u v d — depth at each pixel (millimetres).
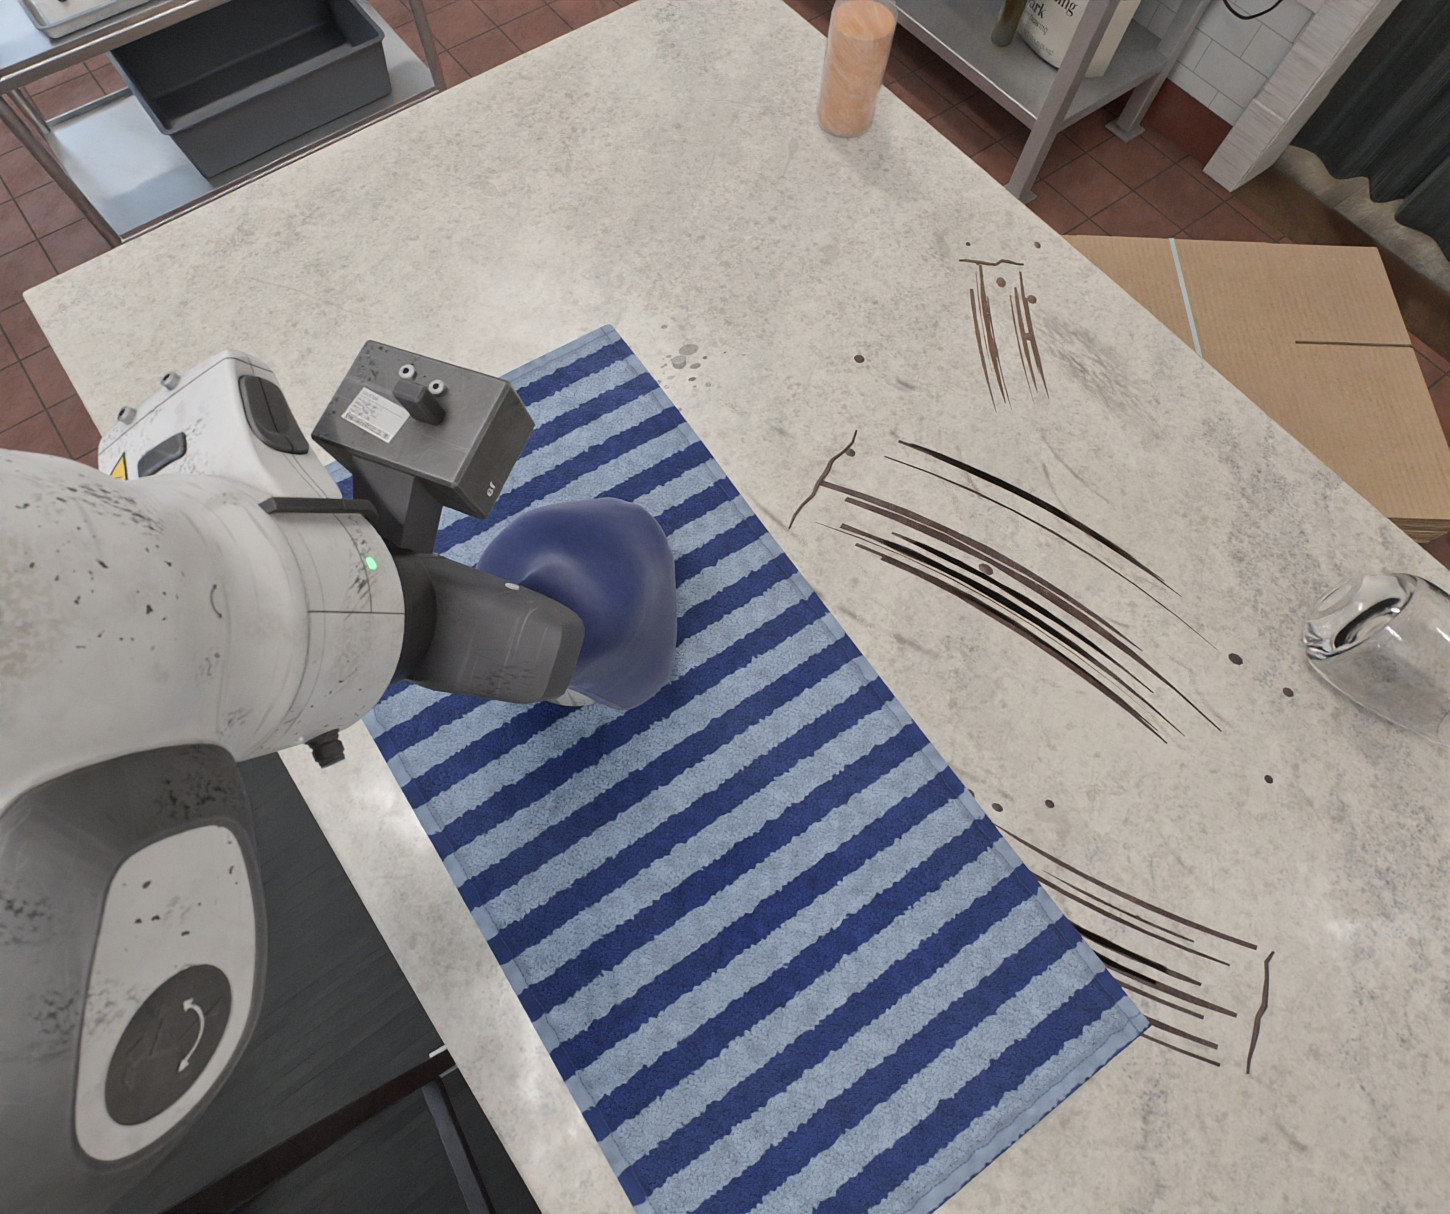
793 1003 492
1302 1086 482
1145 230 1901
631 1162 461
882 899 513
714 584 589
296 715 240
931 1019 489
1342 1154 470
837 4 2177
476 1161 1217
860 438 640
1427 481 1547
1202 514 620
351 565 254
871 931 507
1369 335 1671
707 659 569
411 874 520
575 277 694
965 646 579
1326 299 1703
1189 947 509
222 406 260
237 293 685
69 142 1707
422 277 692
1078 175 1961
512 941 502
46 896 157
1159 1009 496
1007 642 581
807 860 522
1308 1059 488
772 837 527
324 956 1316
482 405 302
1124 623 587
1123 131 2009
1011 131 2012
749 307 684
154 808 178
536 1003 490
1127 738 557
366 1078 1254
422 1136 1228
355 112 1747
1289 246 1755
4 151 1950
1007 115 2032
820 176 740
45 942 157
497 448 311
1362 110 1841
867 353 669
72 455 1650
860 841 526
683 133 757
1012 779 546
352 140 750
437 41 2106
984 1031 487
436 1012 491
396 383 288
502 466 319
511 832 526
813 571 598
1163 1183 464
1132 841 532
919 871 519
